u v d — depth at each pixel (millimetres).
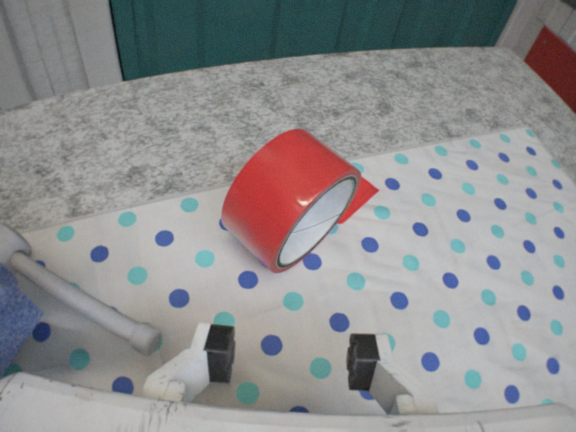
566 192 395
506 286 314
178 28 709
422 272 313
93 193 320
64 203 310
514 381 265
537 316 300
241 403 241
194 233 309
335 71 460
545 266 331
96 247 291
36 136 349
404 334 281
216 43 782
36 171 325
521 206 371
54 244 287
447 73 495
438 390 258
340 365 263
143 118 377
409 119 425
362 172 368
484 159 404
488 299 305
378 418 106
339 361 264
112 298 269
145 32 700
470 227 347
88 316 176
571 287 321
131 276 281
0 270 158
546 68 1016
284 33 819
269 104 409
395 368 134
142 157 348
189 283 285
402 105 438
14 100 661
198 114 389
